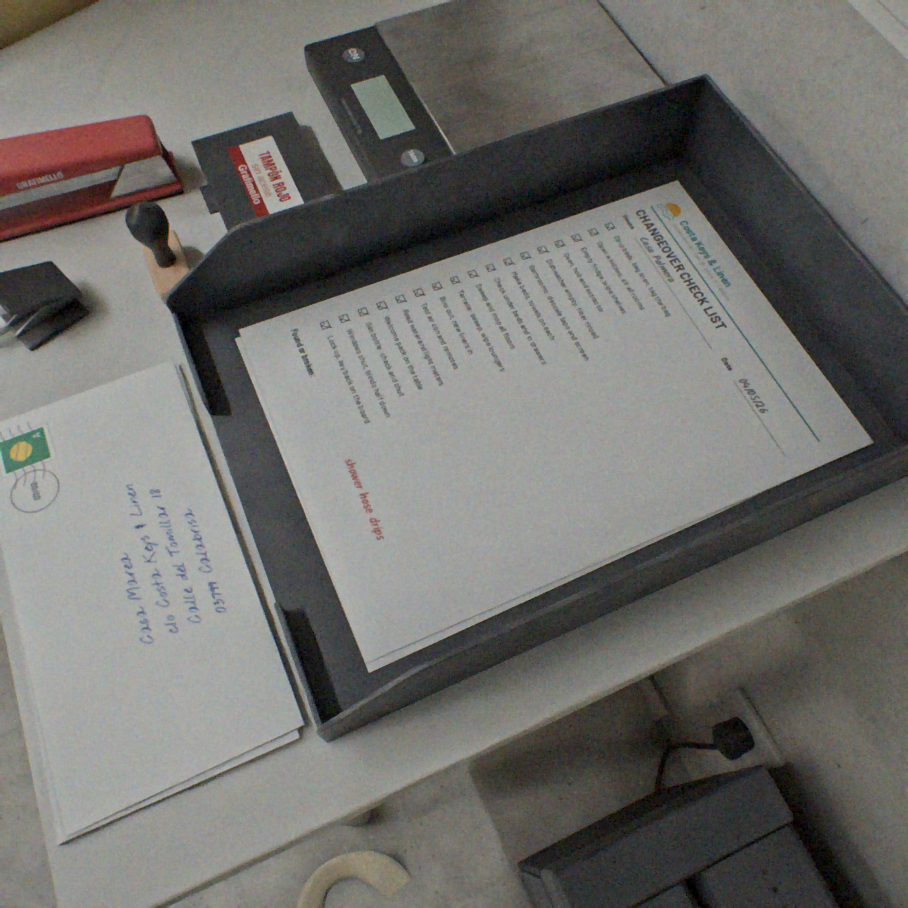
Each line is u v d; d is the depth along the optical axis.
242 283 0.456
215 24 0.590
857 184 0.436
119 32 0.586
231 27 0.589
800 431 0.436
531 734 1.129
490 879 1.048
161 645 0.382
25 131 0.540
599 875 0.680
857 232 0.449
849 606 0.594
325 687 0.376
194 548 0.404
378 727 0.371
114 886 0.341
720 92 0.468
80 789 0.353
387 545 0.405
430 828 1.074
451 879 1.047
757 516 0.349
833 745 0.695
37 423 0.435
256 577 0.402
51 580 0.396
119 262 0.491
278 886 1.042
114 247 0.496
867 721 0.630
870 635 0.583
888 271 0.439
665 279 0.482
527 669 0.383
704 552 0.363
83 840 0.349
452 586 0.396
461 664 0.343
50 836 0.349
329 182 0.521
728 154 0.481
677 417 0.440
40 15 0.579
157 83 0.562
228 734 0.364
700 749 1.025
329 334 0.463
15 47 0.578
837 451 0.431
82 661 0.378
